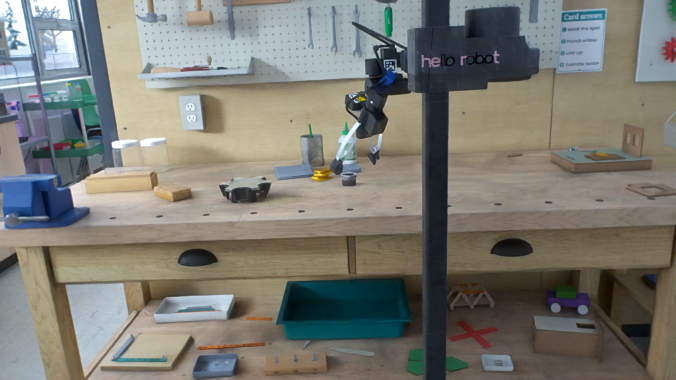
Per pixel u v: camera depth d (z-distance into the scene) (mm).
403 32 1759
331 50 1738
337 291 1949
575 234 1306
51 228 1303
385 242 1334
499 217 1244
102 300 2622
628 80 1799
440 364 970
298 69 1807
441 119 847
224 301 1981
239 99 1875
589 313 1777
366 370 1534
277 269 1367
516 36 813
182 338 1729
